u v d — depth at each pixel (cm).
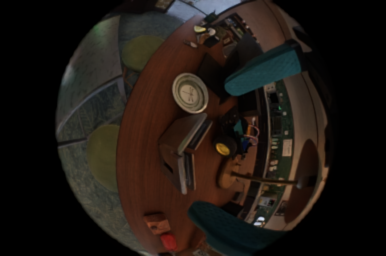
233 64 19.1
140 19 59.9
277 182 14.0
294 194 9.1
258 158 141.8
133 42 26.6
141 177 12.4
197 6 172.7
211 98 26.0
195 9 186.9
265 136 142.9
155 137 15.3
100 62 11.1
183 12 133.8
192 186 9.5
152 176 13.8
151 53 34.9
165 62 17.0
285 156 126.9
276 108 138.6
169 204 14.6
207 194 22.4
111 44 11.7
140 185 11.9
